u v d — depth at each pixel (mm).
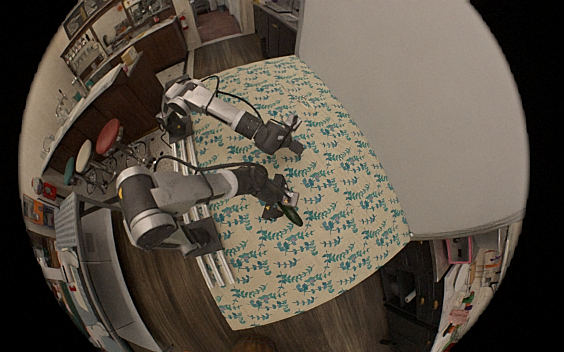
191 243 357
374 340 717
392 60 353
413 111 371
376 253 487
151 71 1293
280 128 354
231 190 282
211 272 466
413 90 335
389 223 530
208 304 993
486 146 125
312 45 718
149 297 920
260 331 899
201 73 2050
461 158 229
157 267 1084
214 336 832
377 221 536
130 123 1238
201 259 466
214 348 750
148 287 972
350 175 609
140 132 1429
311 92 774
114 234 1142
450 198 288
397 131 475
